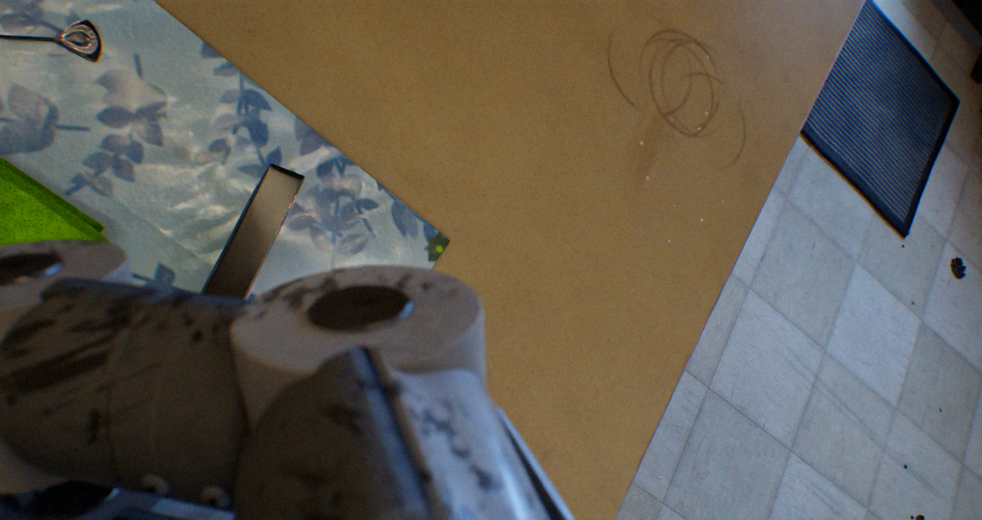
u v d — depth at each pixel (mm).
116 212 387
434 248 468
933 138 2330
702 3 623
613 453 510
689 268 571
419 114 481
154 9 412
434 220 473
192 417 63
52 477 78
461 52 504
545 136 526
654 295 550
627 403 522
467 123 497
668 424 1681
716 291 580
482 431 54
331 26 462
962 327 2253
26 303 72
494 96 511
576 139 539
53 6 390
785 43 665
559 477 487
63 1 392
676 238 569
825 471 1890
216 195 411
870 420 1999
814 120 2082
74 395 67
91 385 67
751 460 1780
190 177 406
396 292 69
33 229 362
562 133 533
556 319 506
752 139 626
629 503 1597
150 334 67
